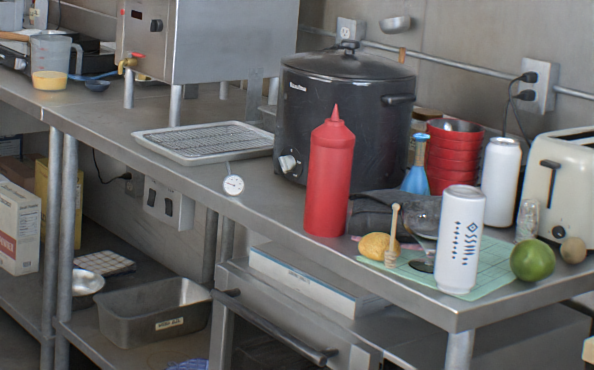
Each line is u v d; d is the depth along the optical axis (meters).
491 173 1.887
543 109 2.116
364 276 1.675
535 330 1.935
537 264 1.608
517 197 1.938
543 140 1.832
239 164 2.220
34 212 3.209
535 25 2.171
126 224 3.662
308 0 2.770
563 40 2.116
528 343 1.896
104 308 2.602
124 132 2.428
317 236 1.798
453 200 1.542
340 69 2.002
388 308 1.992
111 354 2.566
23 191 3.274
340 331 1.882
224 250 3.034
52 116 2.586
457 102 2.359
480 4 2.288
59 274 2.713
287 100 2.071
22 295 3.071
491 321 1.570
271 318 2.024
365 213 1.813
